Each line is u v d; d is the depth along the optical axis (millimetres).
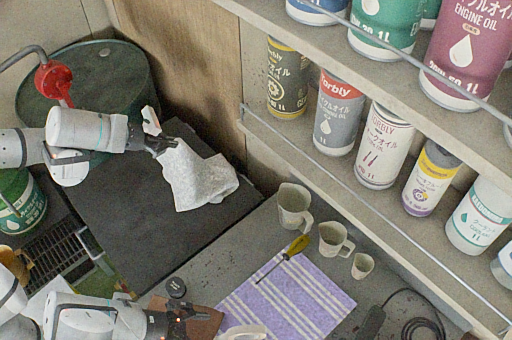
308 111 876
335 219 1172
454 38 360
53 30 1605
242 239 1154
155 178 1346
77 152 954
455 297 612
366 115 844
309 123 854
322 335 975
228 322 1002
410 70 457
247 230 1172
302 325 993
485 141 388
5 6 1384
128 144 1052
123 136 993
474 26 335
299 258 1109
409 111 422
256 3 550
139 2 1413
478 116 410
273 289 1056
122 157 1405
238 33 1040
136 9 1471
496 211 549
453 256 658
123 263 1157
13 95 1644
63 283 1250
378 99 450
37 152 999
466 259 652
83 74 1570
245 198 1291
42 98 1492
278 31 519
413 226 697
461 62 369
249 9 541
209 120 1527
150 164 1383
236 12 566
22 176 1609
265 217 1197
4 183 1538
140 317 770
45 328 674
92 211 1269
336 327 990
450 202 725
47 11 1531
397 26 425
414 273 659
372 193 743
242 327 905
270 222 1186
